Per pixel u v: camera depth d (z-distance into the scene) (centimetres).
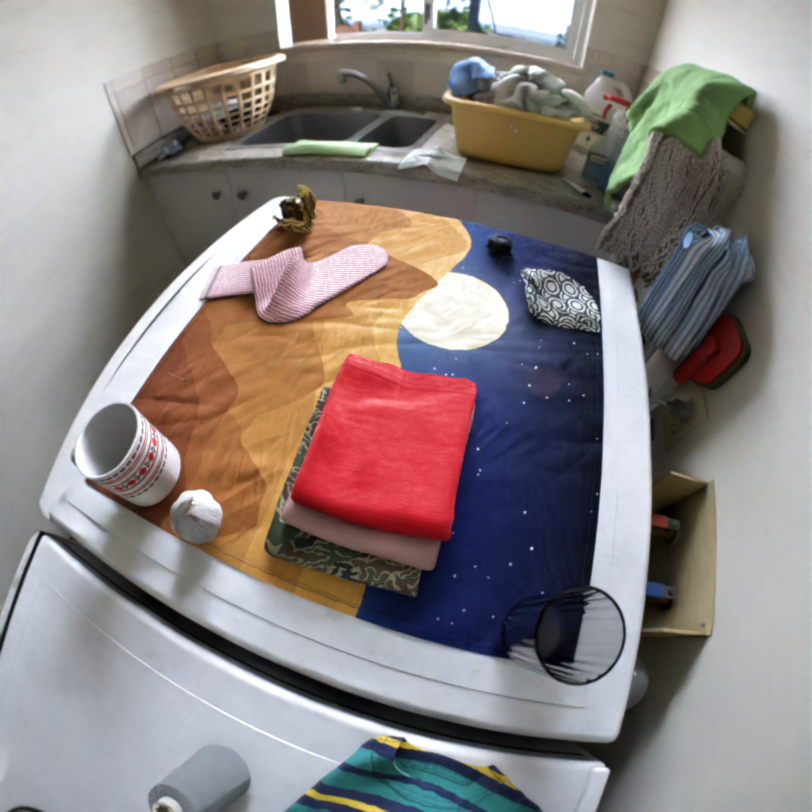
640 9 55.0
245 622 28.0
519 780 21.5
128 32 59.4
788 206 26.1
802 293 25.3
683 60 47.6
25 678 21.4
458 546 31.8
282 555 29.8
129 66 68.7
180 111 87.3
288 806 19.8
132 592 32.9
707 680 26.1
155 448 29.7
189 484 34.0
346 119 113.6
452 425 35.0
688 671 29.8
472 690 25.6
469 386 39.2
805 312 24.9
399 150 86.9
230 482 34.3
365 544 29.3
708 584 32.8
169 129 100.7
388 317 45.5
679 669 31.5
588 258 54.3
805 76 17.1
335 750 23.1
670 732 26.8
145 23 62.2
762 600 23.7
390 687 25.8
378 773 21.2
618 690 24.6
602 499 33.9
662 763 24.8
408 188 90.7
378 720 26.0
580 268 52.5
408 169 83.0
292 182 97.2
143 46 68.0
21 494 85.9
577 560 30.8
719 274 35.1
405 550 29.0
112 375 41.3
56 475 33.7
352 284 48.2
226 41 93.6
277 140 114.9
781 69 20.5
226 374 41.0
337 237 54.9
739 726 18.5
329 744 23.4
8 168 51.0
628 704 30.8
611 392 40.5
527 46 86.5
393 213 58.8
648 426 38.5
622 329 46.2
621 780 29.0
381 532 29.9
